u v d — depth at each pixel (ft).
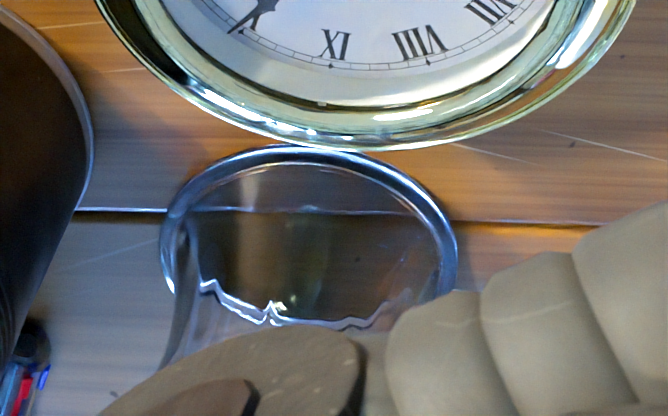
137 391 0.237
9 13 1.150
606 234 0.217
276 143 1.220
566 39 0.906
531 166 1.211
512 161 1.210
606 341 0.197
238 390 0.217
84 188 1.260
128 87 1.195
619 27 0.930
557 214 1.241
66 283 1.345
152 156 1.240
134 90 1.197
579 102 1.166
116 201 1.275
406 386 0.204
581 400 0.194
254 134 1.216
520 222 1.254
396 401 0.205
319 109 0.961
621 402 0.193
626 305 0.197
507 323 0.204
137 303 1.353
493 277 0.224
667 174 1.203
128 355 1.398
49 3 1.148
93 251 1.317
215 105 0.974
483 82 0.936
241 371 0.226
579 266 0.211
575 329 0.198
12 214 1.054
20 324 1.084
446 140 1.001
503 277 0.221
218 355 0.235
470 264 1.287
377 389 0.208
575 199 1.229
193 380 0.231
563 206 1.235
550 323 0.200
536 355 0.198
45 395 1.446
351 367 0.211
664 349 0.193
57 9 1.151
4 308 1.031
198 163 1.240
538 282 0.209
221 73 0.949
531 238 1.262
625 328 0.195
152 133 1.224
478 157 1.210
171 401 0.224
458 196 1.238
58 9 1.151
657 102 1.158
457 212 1.250
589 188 1.220
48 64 1.162
